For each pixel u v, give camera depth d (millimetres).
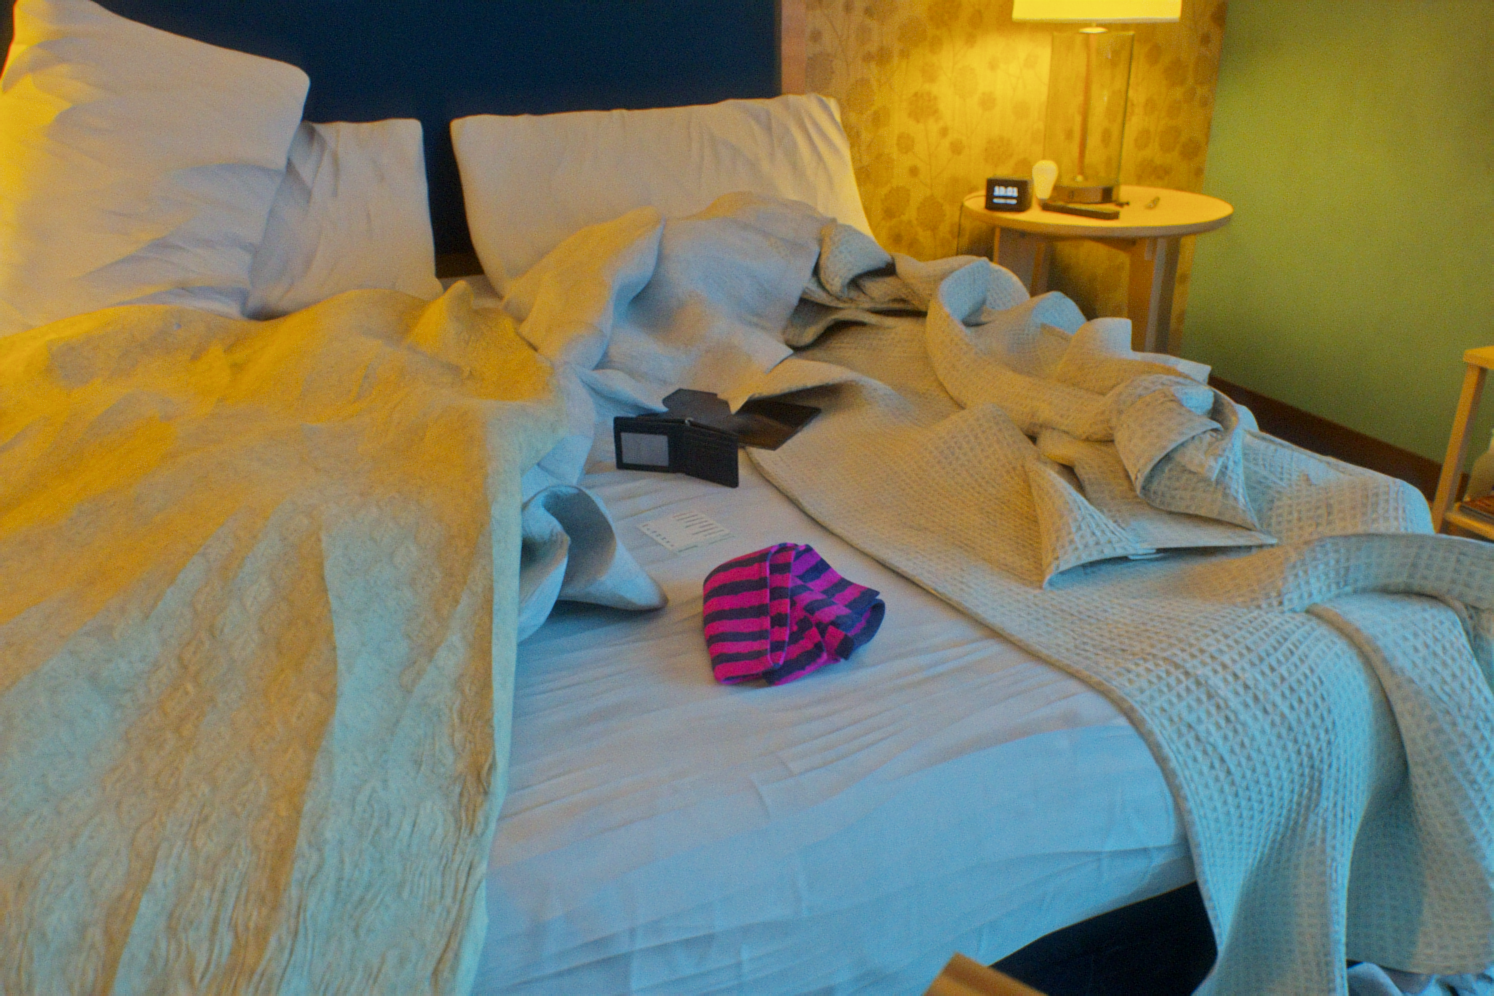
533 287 2137
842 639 1052
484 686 938
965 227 3196
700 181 2549
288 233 2257
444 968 747
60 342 1871
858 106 2946
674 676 1053
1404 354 2894
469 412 1276
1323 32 2963
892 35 2909
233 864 750
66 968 698
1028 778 939
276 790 798
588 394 1641
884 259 2037
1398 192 2835
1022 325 1852
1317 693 1021
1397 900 1165
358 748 852
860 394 1662
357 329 1909
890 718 980
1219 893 1036
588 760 931
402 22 2385
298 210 2282
